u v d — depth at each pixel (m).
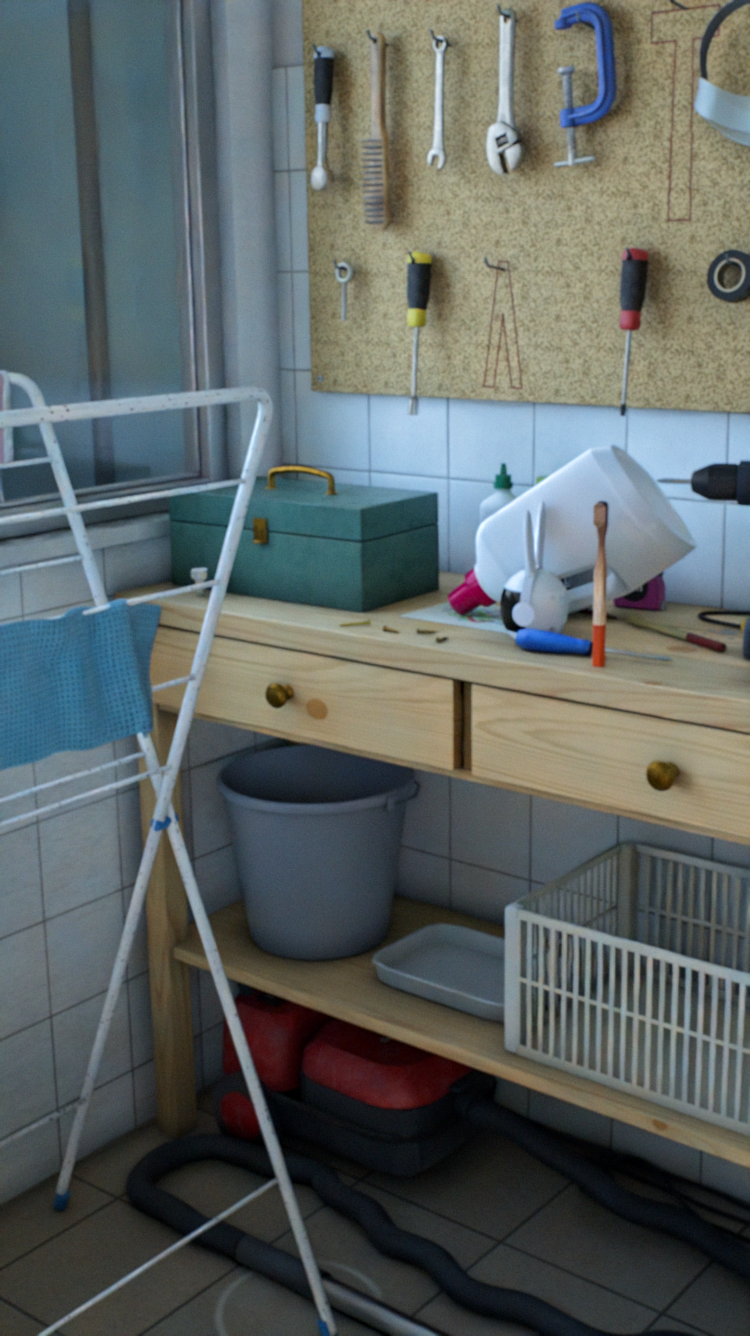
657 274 2.065
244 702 2.162
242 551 2.231
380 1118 2.265
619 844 2.224
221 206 2.414
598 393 2.155
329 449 2.498
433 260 2.281
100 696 1.688
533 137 2.140
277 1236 2.220
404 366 2.351
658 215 2.048
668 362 2.080
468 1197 2.305
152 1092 2.524
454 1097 2.311
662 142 2.025
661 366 2.088
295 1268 2.089
